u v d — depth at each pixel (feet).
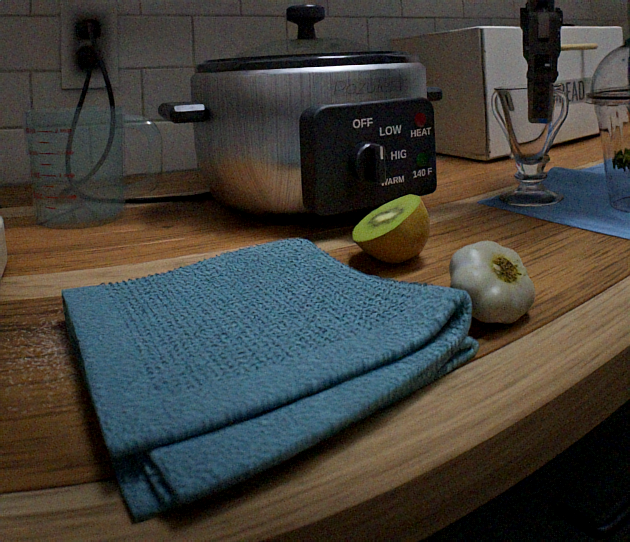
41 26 2.056
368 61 1.418
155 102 2.262
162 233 1.364
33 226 1.380
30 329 0.753
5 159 1.928
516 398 0.553
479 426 0.508
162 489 0.381
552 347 0.664
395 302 0.737
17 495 0.365
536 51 1.309
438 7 3.091
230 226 1.434
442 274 1.009
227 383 0.540
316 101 1.352
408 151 1.403
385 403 0.568
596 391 0.592
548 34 1.289
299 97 1.352
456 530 0.622
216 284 0.861
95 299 0.757
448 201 1.590
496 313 0.721
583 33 2.535
